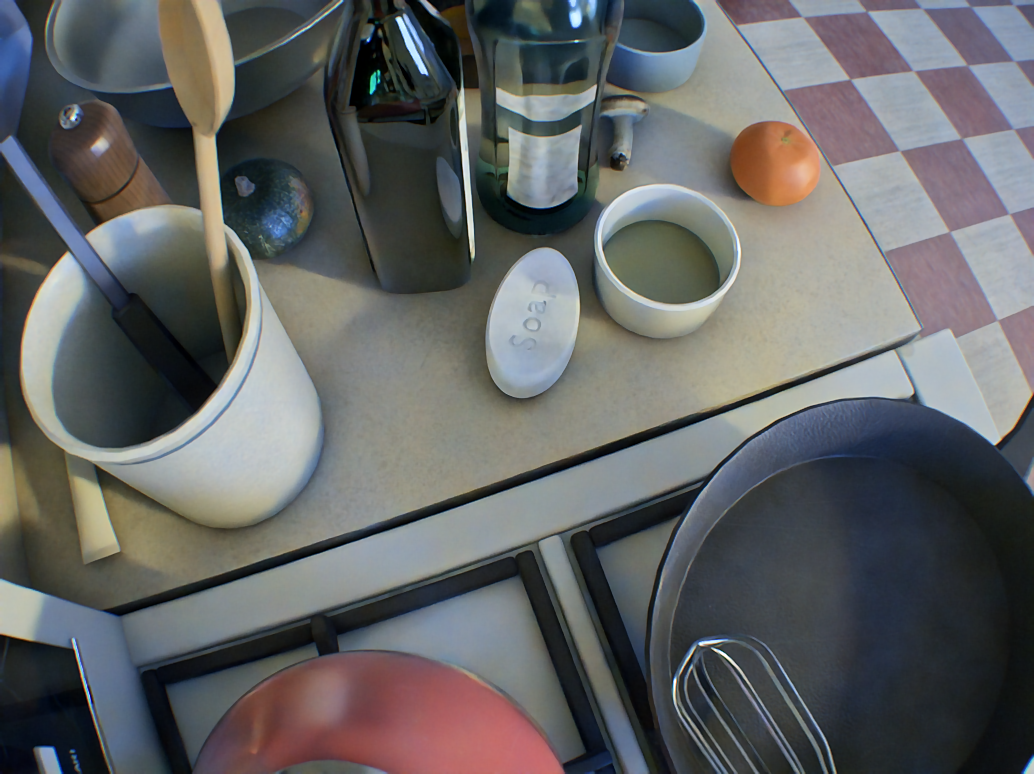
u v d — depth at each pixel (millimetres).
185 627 454
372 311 517
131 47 563
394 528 478
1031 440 406
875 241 539
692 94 580
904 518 440
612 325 515
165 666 442
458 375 503
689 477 488
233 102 490
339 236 536
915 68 1781
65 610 382
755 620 422
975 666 409
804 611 423
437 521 478
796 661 414
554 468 499
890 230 1603
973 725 396
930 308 1542
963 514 440
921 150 1684
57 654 349
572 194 496
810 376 520
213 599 460
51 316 352
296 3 604
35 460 482
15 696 290
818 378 510
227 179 499
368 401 497
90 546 454
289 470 440
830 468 450
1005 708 391
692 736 380
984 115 1741
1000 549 426
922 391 507
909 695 405
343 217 541
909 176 1655
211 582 472
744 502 444
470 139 563
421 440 489
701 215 505
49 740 304
